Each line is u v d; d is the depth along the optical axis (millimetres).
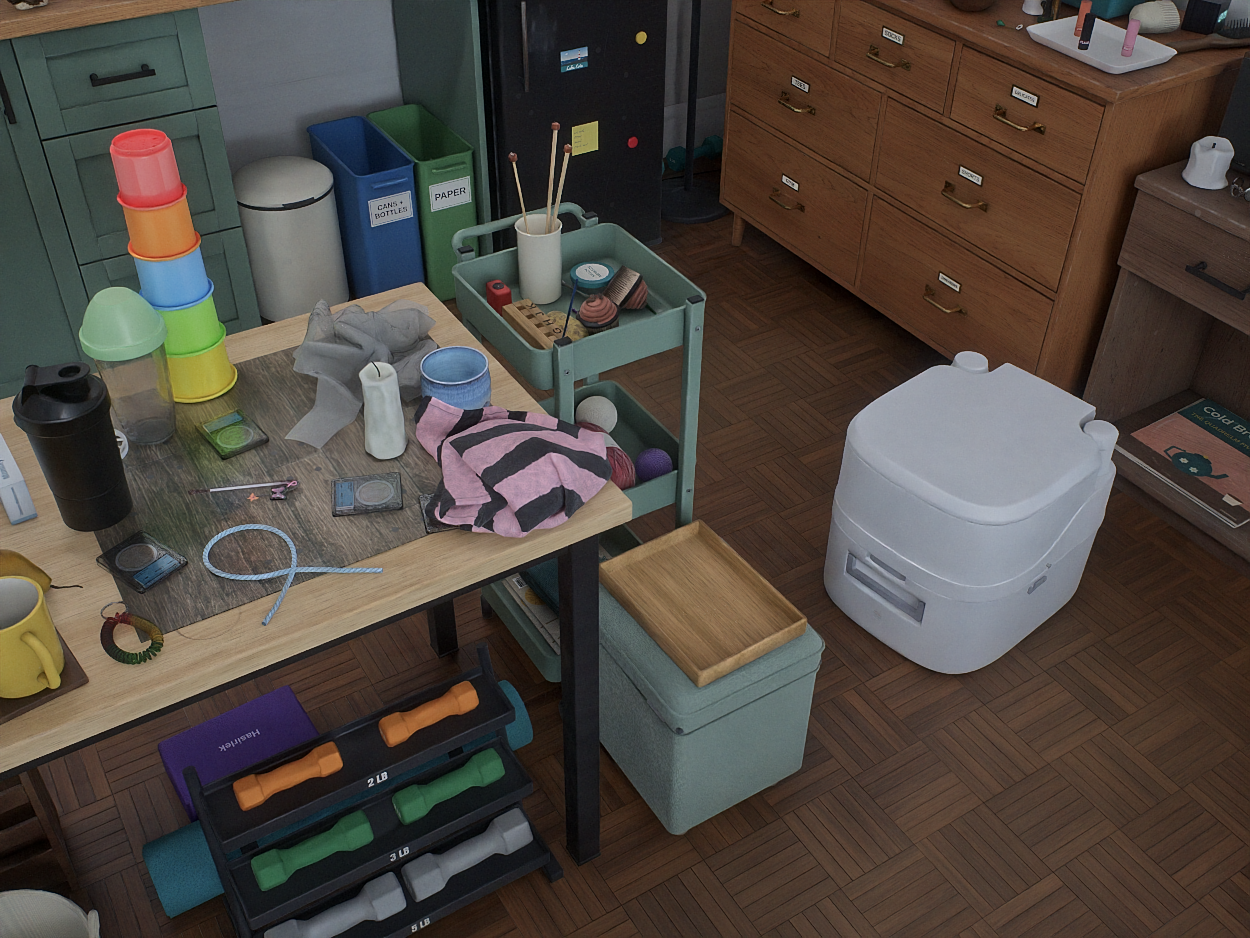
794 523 2577
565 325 1719
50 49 2379
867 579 2266
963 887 1913
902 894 1902
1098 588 2436
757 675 1790
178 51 2515
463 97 3015
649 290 1955
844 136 2891
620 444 2148
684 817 1902
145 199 1458
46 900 1673
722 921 1862
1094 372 2576
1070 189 2380
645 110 3188
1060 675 2256
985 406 2228
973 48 2478
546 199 3173
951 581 2106
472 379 1517
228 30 3042
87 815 1996
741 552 2505
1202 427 2687
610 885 1908
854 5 2721
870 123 2800
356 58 3255
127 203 1468
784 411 2887
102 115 2496
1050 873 1934
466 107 3019
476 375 1593
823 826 1996
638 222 3379
